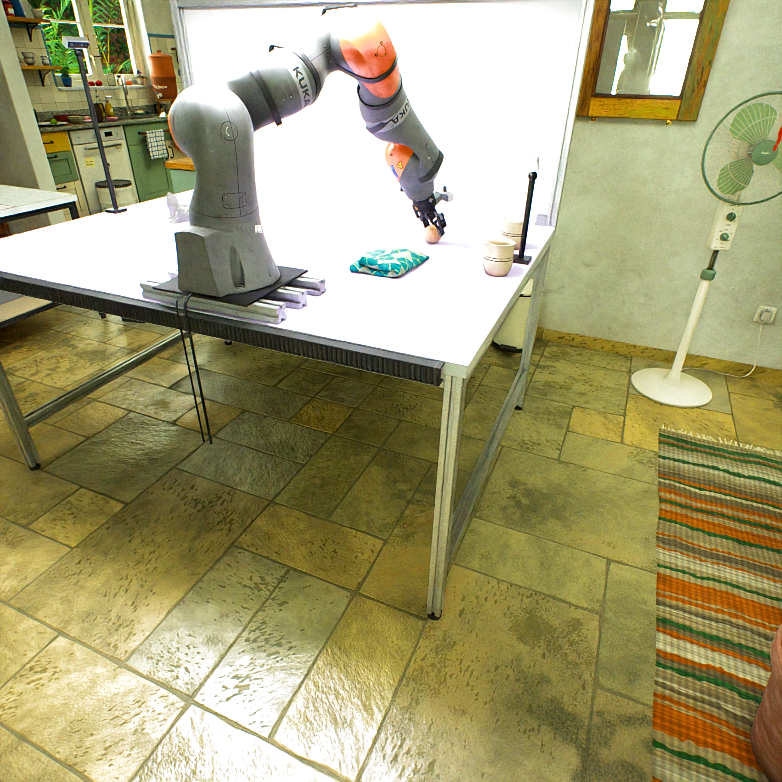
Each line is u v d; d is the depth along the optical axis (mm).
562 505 2003
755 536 1875
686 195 2602
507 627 1561
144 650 1485
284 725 1321
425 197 1722
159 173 5920
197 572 1716
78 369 2841
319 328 1264
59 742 1281
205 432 2372
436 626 1561
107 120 5286
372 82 1319
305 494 2035
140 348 3062
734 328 2791
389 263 1558
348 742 1290
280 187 2548
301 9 2136
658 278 2826
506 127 2048
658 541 1847
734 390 2746
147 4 5958
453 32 1968
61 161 4893
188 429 2389
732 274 2680
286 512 1952
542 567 1752
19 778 1215
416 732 1311
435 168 1598
